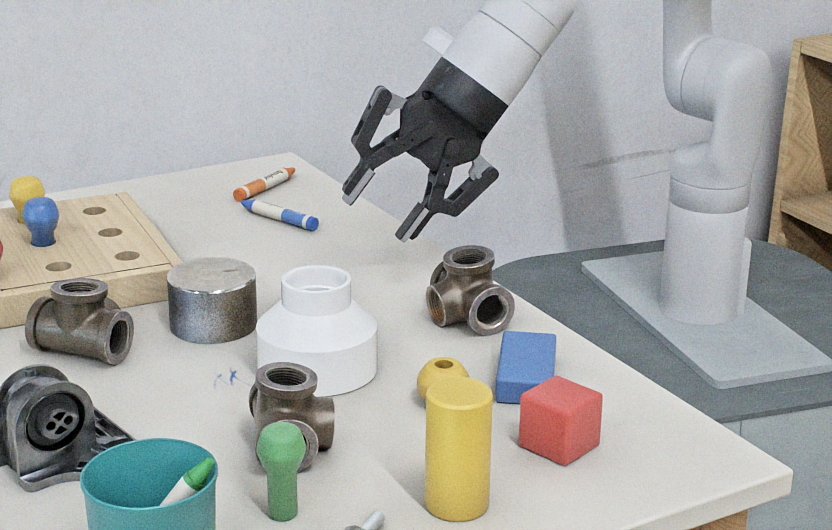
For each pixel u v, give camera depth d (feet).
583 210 6.740
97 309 3.933
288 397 3.427
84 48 5.356
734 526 3.575
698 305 5.660
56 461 3.442
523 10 4.138
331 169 6.027
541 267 6.273
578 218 6.743
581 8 6.327
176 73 5.557
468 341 4.118
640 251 6.448
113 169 5.577
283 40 5.716
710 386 5.293
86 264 4.328
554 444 3.497
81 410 3.458
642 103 6.675
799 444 5.253
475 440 3.201
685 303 5.676
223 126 5.727
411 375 3.925
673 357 5.502
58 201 4.801
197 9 5.505
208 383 3.871
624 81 6.580
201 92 5.632
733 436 3.649
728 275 5.627
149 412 3.726
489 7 4.186
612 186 6.769
